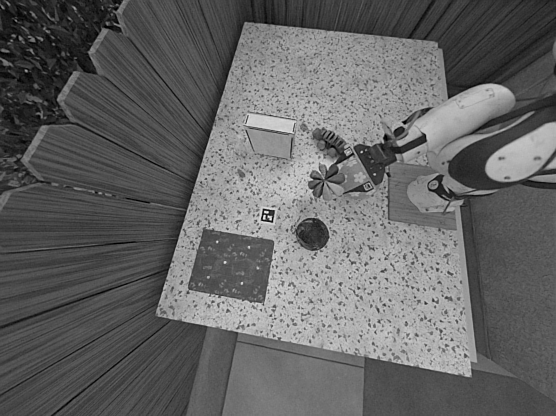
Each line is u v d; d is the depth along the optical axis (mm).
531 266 974
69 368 383
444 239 636
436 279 601
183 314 580
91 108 345
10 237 270
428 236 639
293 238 641
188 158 685
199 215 667
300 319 573
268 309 581
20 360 303
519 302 998
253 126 541
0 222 258
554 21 967
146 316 595
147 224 535
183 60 574
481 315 1166
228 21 823
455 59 1233
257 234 646
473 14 994
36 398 334
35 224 295
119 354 509
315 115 782
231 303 587
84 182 354
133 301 528
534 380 898
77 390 407
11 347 290
